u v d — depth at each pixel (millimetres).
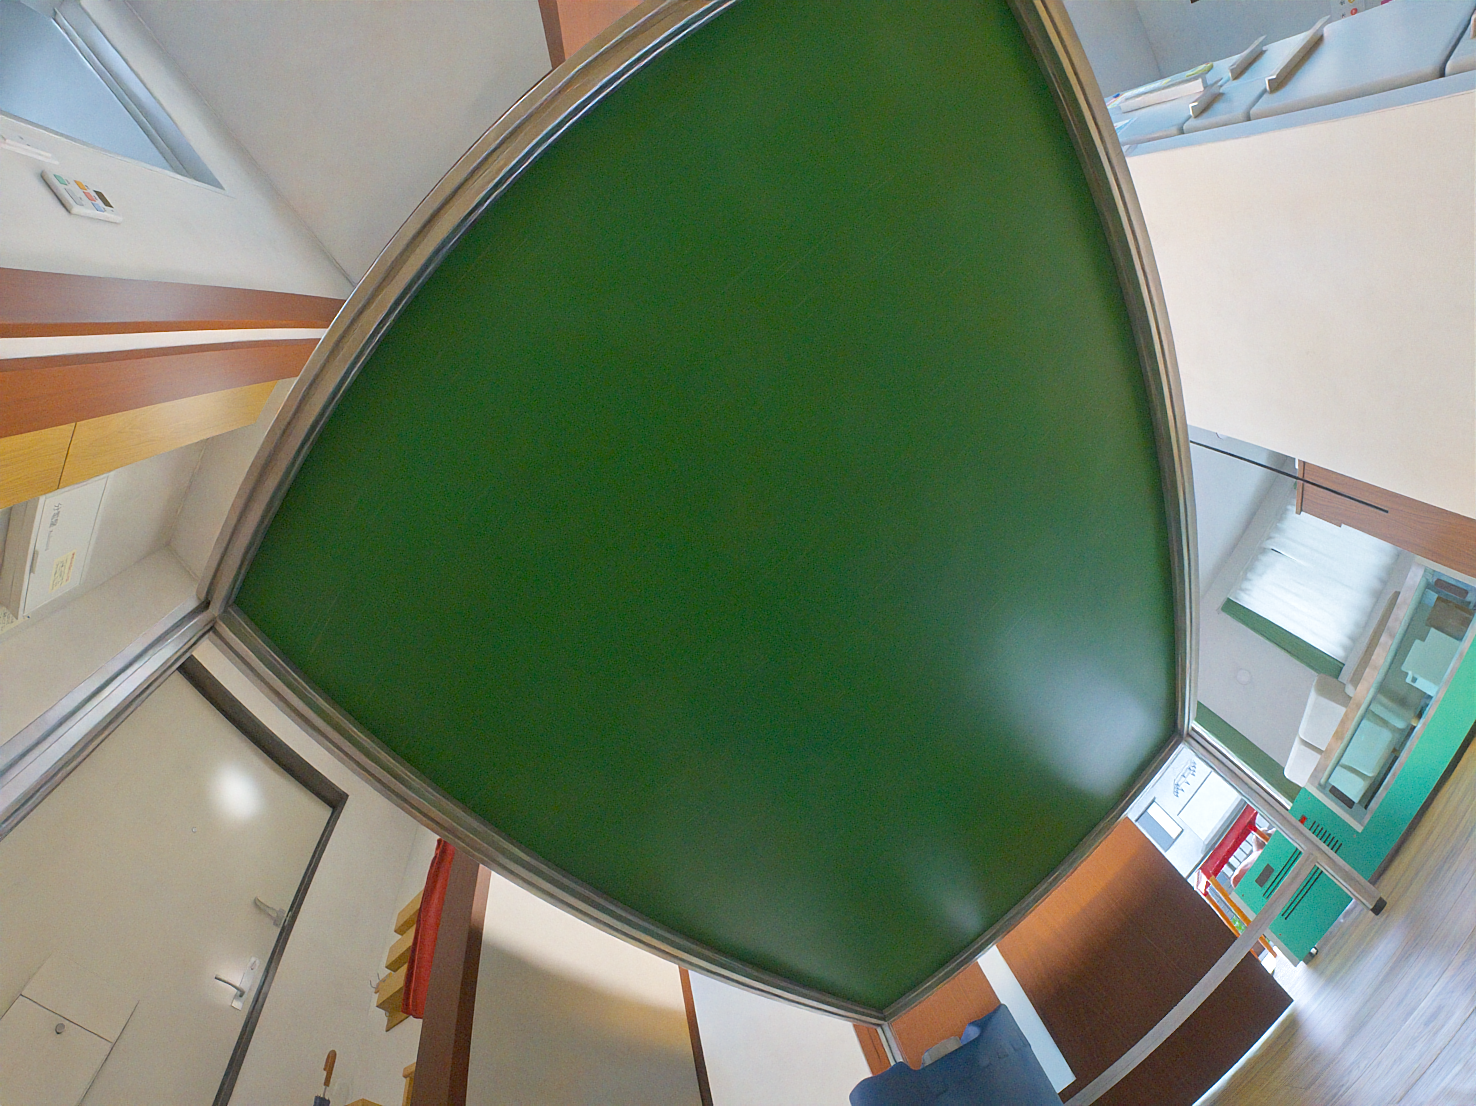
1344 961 485
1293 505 3341
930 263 492
